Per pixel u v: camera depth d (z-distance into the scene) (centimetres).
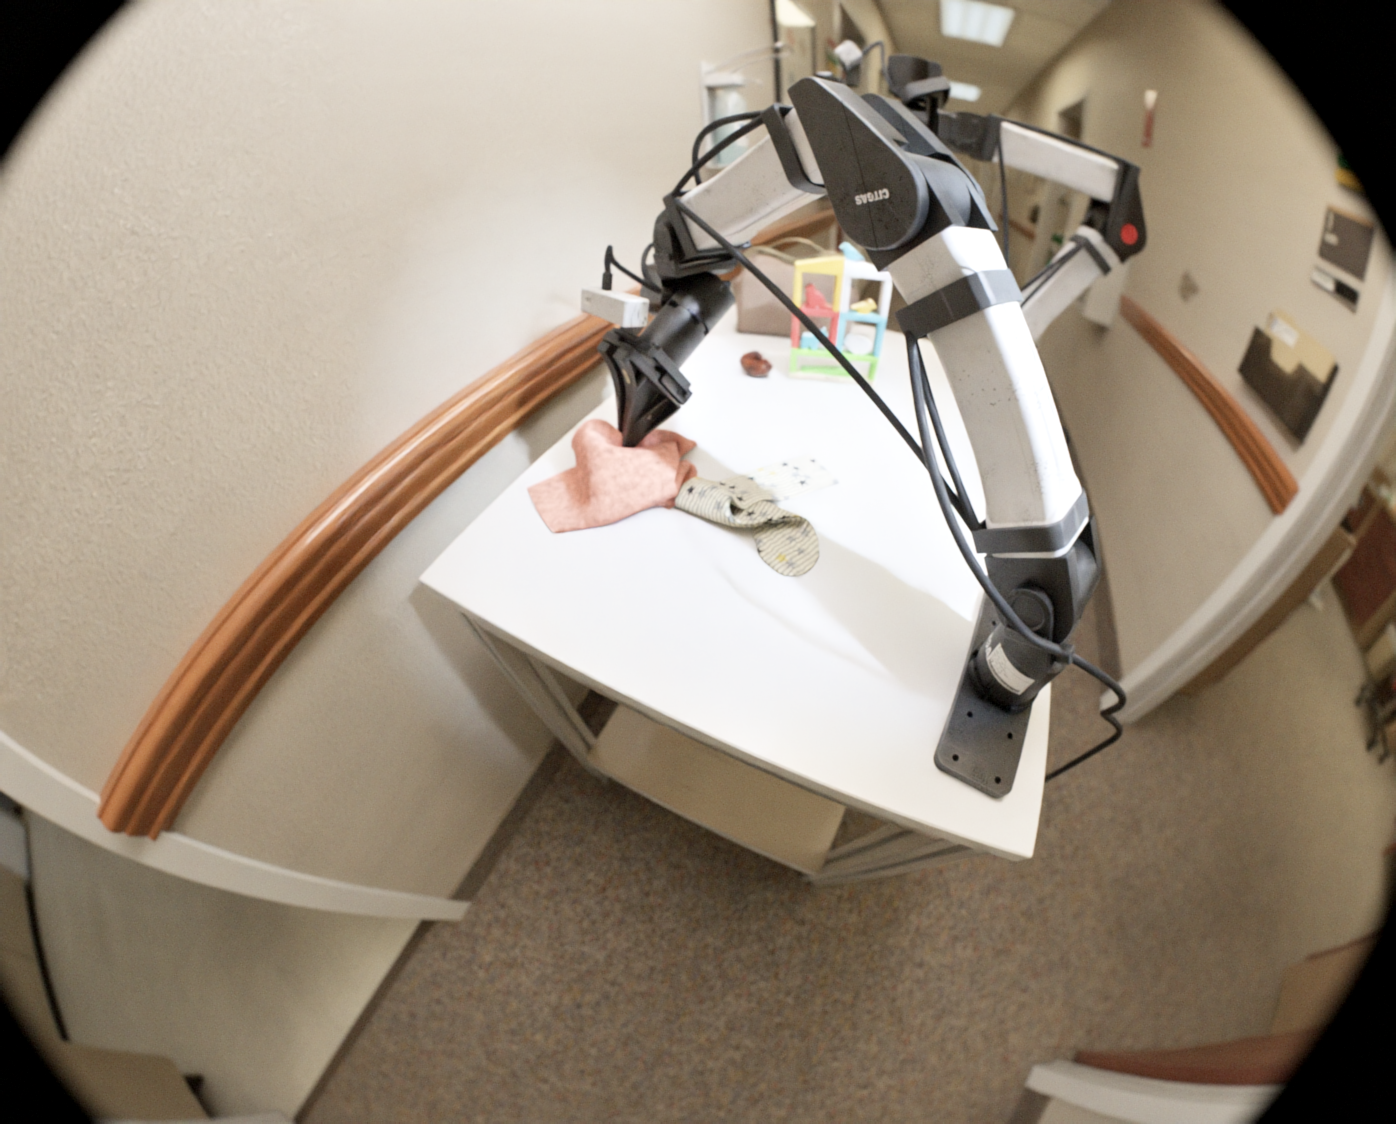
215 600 30.3
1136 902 60.3
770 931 80.5
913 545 42.2
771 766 31.3
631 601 40.8
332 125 21.0
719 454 53.9
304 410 34.1
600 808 102.2
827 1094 53.1
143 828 20.9
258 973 63.9
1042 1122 27.2
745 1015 68.5
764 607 39.2
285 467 34.2
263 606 33.4
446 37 22.7
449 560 46.5
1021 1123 31.2
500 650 54.0
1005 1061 47.1
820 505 46.8
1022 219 285.6
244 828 35.2
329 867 48.9
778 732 31.9
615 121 50.2
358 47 16.7
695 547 44.4
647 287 42.2
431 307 42.5
